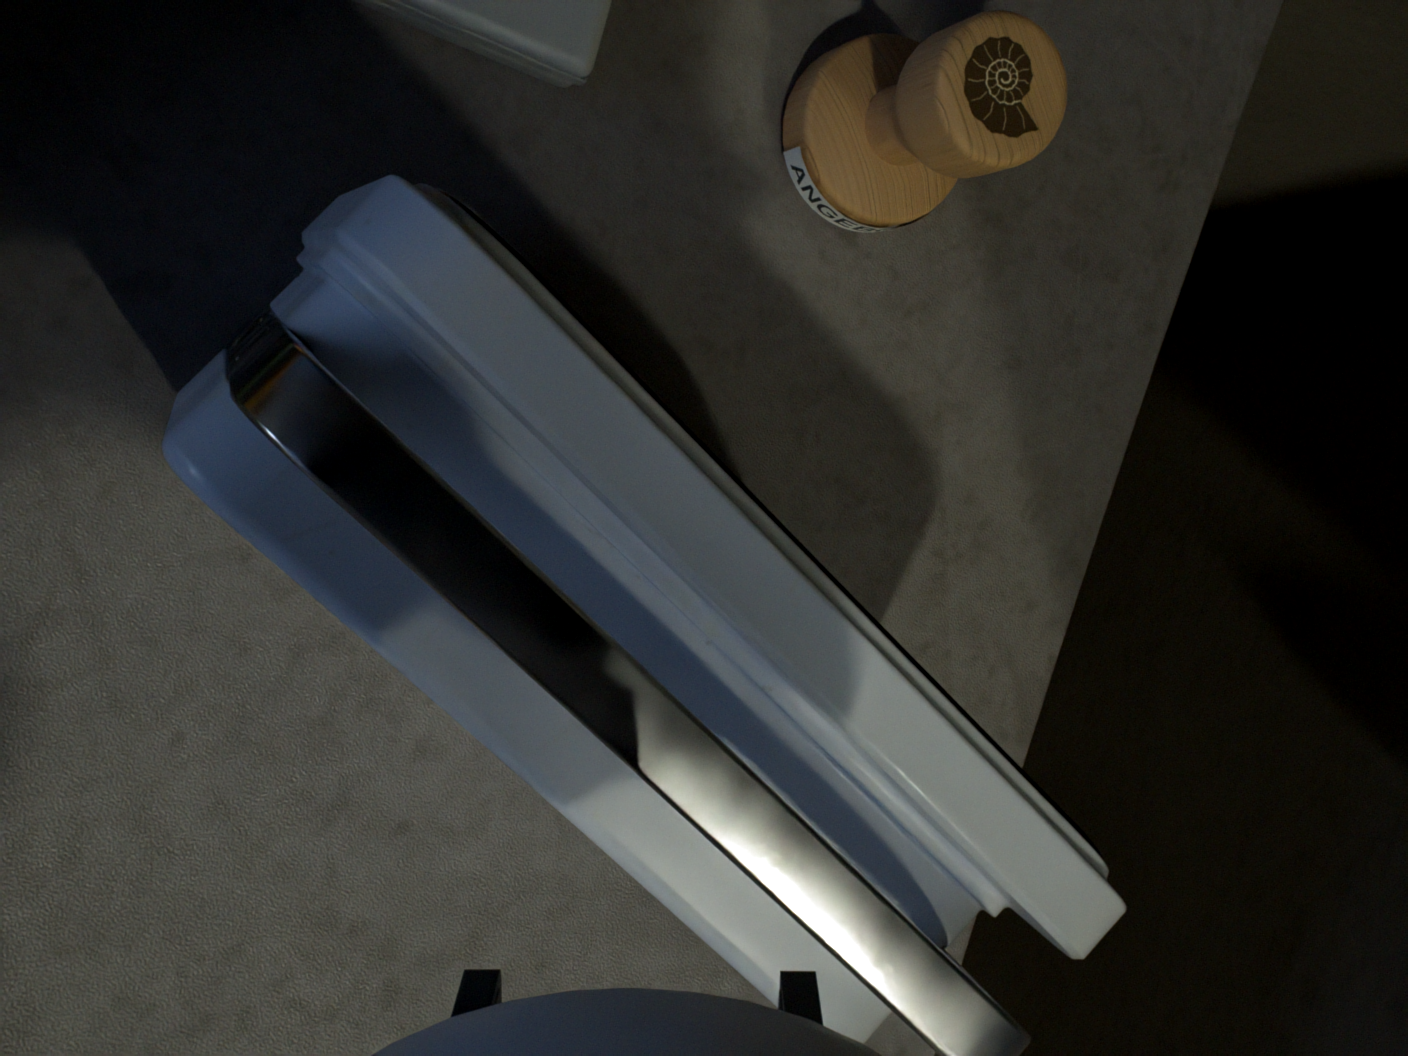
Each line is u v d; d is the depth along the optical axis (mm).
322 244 240
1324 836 555
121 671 305
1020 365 381
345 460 189
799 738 247
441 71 323
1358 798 548
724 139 348
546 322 202
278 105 311
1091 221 387
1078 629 711
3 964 300
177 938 312
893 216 346
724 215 349
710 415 350
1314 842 558
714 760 209
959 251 373
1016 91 304
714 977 357
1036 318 382
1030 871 236
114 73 300
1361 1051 517
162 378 305
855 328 363
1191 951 590
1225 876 588
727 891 247
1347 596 582
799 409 358
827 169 339
